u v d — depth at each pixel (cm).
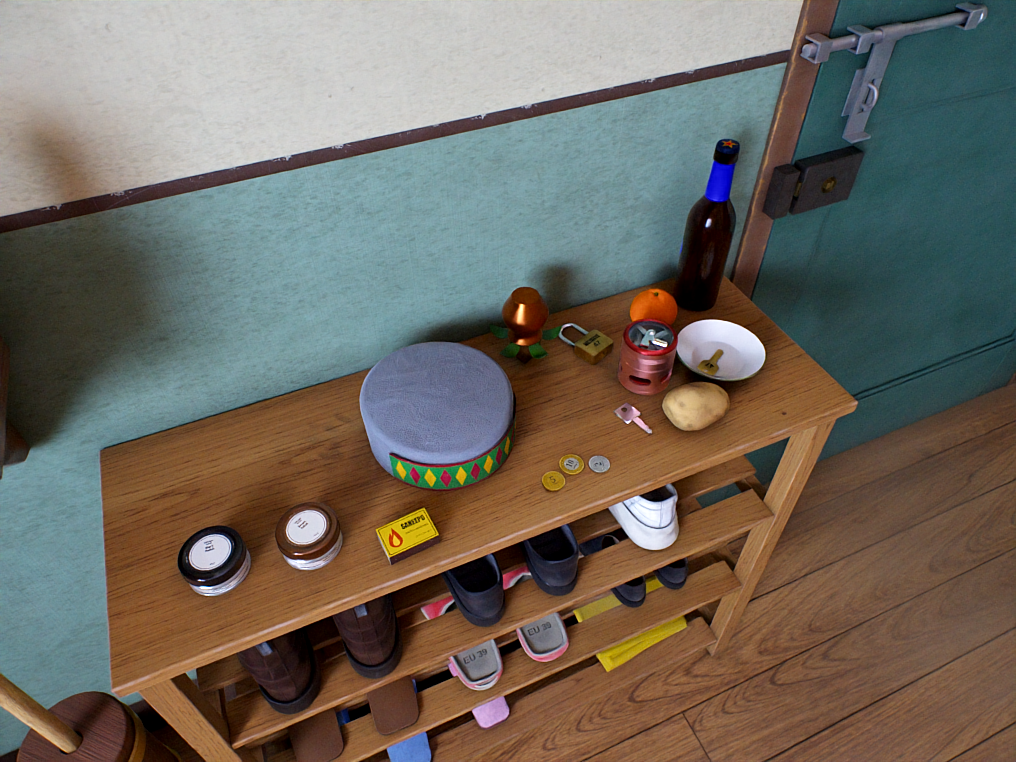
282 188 69.9
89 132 59.9
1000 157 115.8
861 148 100.8
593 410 84.5
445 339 92.2
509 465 79.0
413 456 73.2
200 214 68.3
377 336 87.3
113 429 80.6
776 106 88.5
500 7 66.8
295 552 68.3
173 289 72.3
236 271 73.8
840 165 96.0
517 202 82.4
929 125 103.4
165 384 79.5
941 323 146.2
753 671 132.7
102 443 81.3
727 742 124.3
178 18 57.1
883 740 124.2
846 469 164.4
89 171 61.9
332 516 71.0
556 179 82.5
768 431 81.9
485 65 70.0
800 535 152.6
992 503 157.5
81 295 68.8
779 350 91.1
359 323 84.8
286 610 67.5
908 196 112.8
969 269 136.1
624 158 84.5
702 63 80.1
